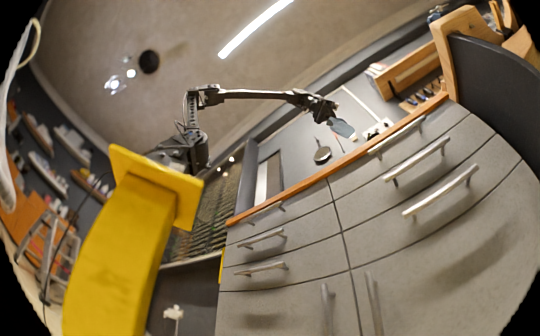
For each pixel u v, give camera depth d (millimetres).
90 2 850
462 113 262
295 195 522
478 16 137
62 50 1131
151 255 174
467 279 120
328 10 1447
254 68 1920
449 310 112
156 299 1455
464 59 204
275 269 395
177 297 1229
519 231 75
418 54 795
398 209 288
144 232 189
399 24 1343
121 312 100
